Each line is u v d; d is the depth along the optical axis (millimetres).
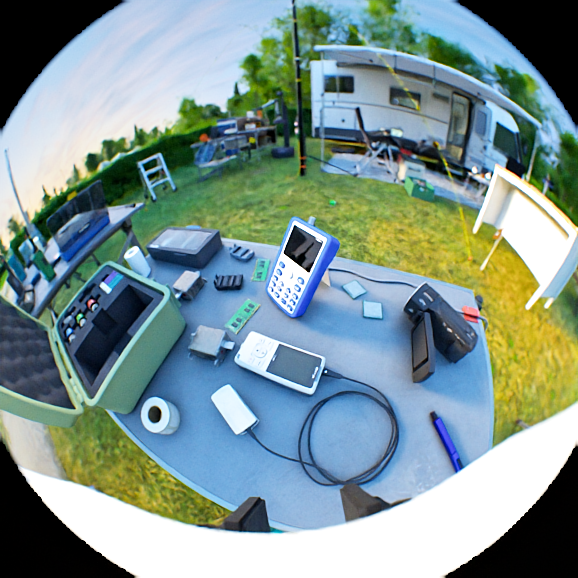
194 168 4244
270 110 6874
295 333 314
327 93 3410
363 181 2603
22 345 86
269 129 3714
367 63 2382
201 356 280
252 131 3265
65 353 180
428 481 129
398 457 167
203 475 162
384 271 402
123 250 518
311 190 2298
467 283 1113
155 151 3563
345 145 5643
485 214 1447
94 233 407
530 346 654
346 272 405
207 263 450
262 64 5418
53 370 134
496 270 1210
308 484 159
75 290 1304
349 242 1493
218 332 286
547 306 780
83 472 290
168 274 433
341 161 3569
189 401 236
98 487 273
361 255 1380
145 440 183
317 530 109
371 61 1841
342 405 231
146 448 174
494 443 386
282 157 3787
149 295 271
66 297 1242
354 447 189
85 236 376
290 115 6894
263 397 245
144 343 229
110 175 2689
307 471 168
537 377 480
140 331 220
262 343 271
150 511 305
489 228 1767
